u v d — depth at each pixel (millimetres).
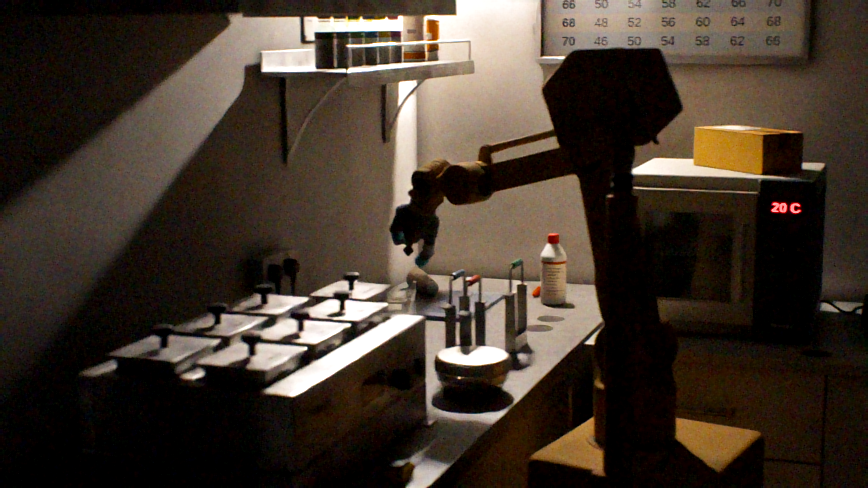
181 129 2394
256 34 2647
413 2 2210
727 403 2725
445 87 3481
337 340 2043
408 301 2889
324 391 1855
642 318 2229
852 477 2658
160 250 2348
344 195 3101
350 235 3147
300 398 1782
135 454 1866
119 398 1859
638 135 2117
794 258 2745
